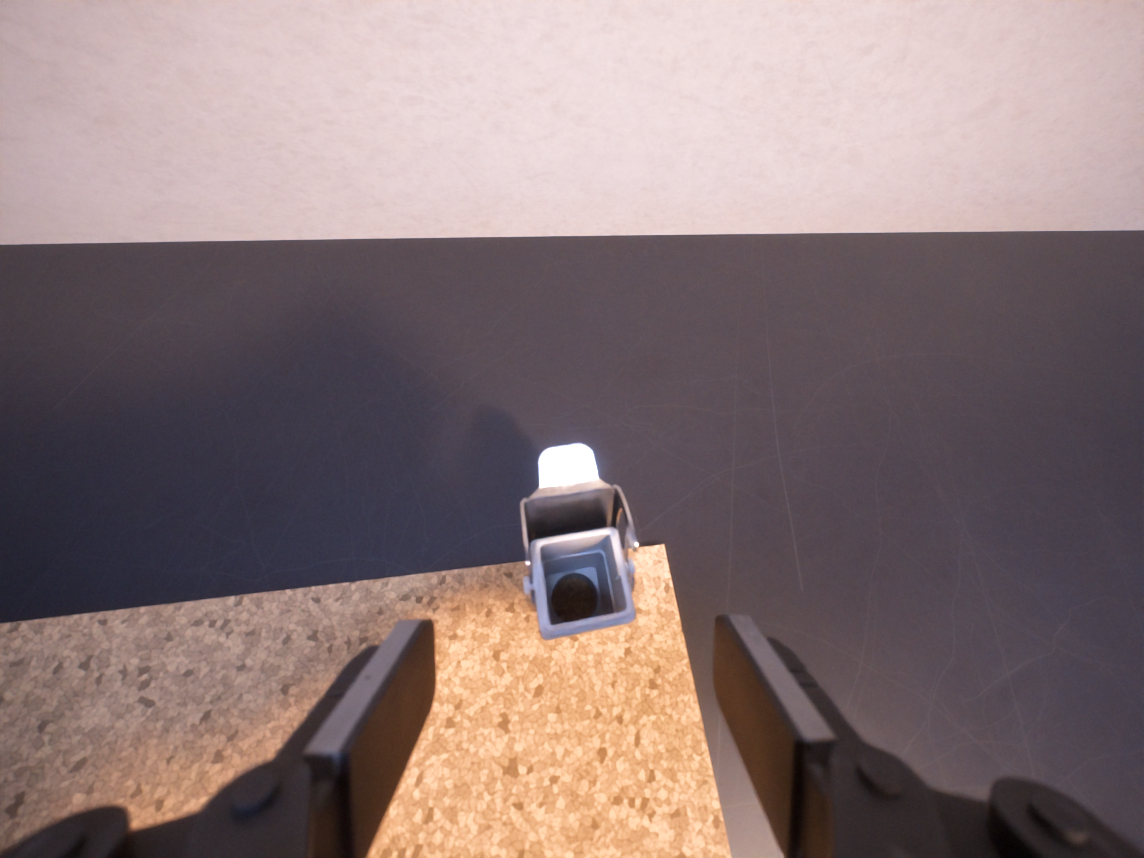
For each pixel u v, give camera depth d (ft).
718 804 0.452
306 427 0.644
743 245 0.961
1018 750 0.513
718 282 0.891
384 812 0.241
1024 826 0.168
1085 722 0.534
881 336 0.853
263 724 0.453
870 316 0.880
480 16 0.796
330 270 0.811
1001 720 0.527
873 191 1.230
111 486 0.575
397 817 0.425
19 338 0.678
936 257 1.004
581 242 0.917
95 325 0.703
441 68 0.857
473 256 0.865
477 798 0.438
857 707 0.521
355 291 0.790
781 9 0.842
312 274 0.802
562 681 0.497
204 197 1.014
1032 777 0.500
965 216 1.351
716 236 0.969
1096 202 1.367
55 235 1.046
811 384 0.774
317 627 0.502
